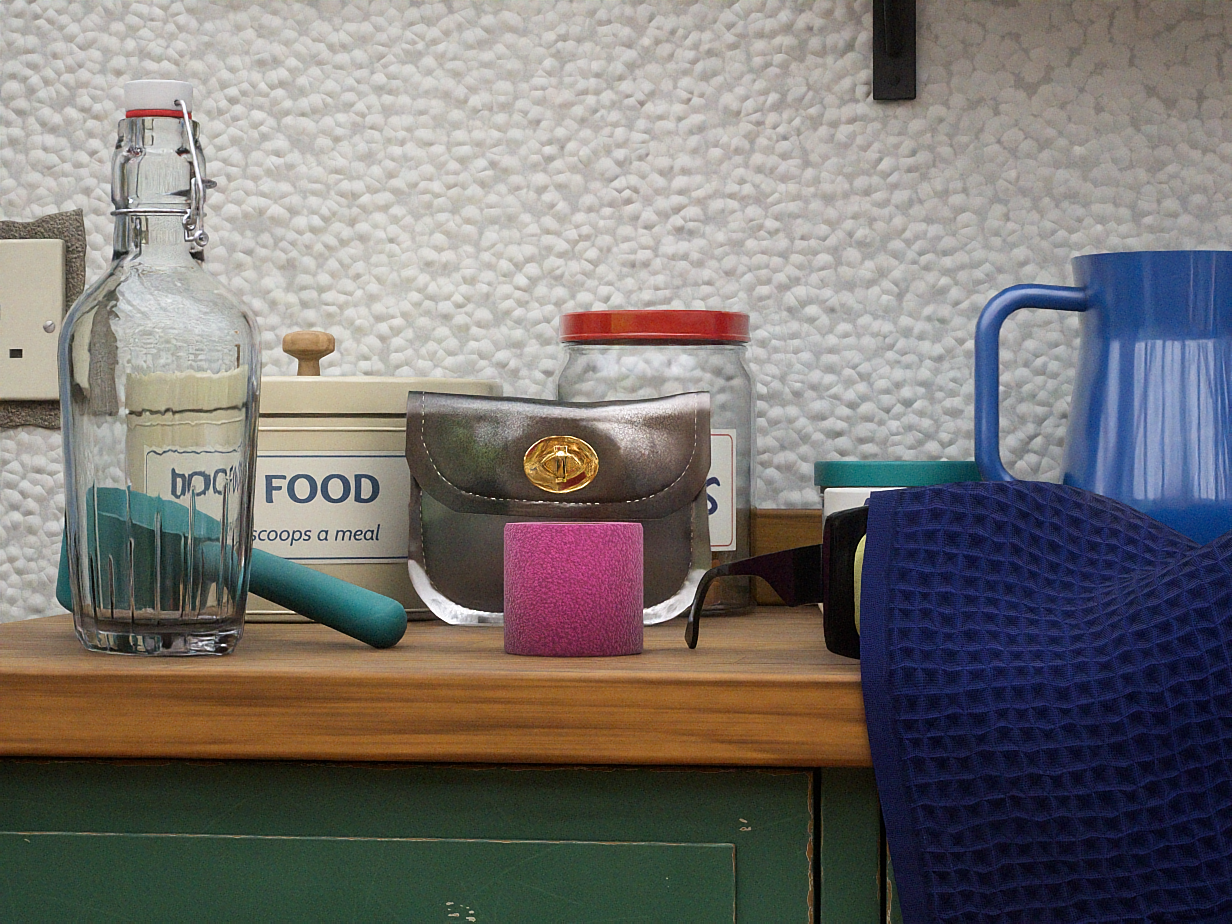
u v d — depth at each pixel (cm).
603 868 115.5
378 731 114.2
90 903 118.4
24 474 170.5
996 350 147.7
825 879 114.9
